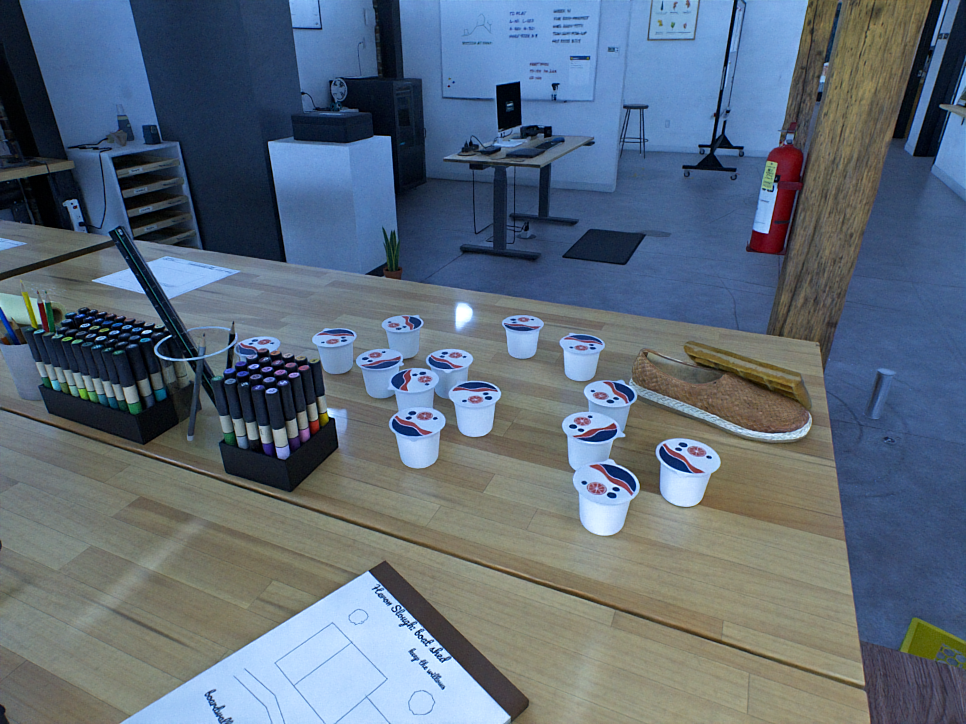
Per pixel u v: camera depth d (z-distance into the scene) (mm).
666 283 4205
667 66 8771
